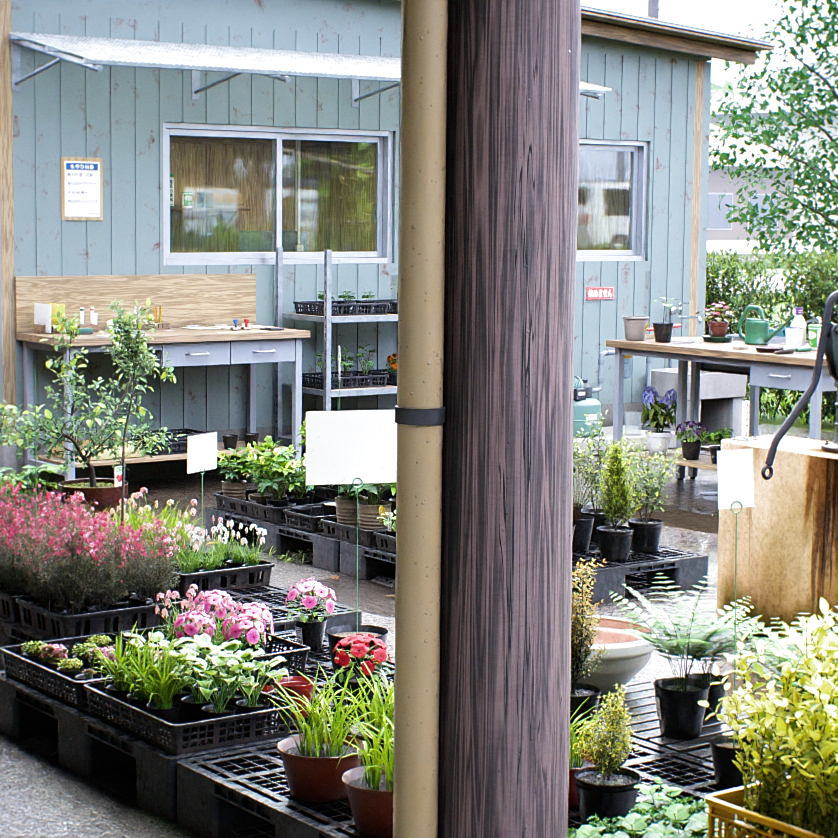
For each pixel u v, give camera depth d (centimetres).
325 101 1148.2
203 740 502.6
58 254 1055.9
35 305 1044.6
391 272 1188.0
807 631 363.0
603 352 1257.6
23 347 1044.7
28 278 1044.6
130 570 648.6
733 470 461.9
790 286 1437.5
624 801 427.7
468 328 302.8
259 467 869.8
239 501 888.6
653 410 1072.5
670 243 1322.3
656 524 799.7
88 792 511.5
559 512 309.8
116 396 1083.9
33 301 1047.6
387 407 1195.7
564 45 301.5
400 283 301.9
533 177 300.1
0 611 652.2
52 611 624.9
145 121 1079.5
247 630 577.2
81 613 624.6
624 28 1260.7
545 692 310.9
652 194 1309.2
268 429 1146.0
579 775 437.5
